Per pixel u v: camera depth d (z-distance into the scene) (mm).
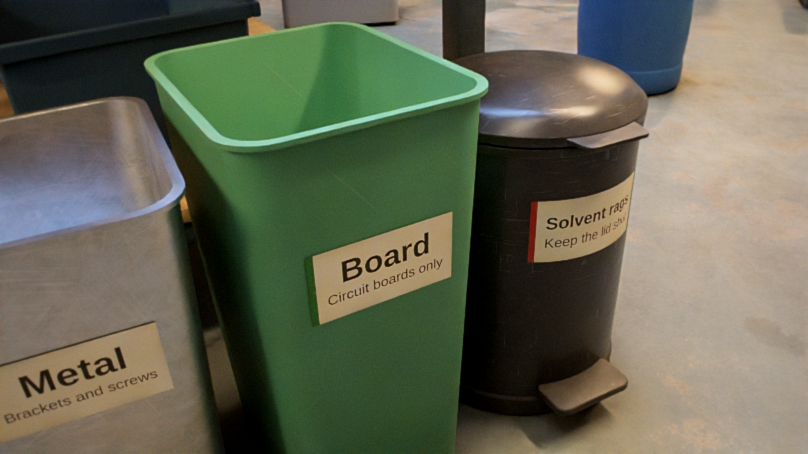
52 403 444
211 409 524
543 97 612
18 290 399
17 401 432
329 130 430
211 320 925
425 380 598
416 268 529
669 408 757
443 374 607
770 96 1584
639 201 1168
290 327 497
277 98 667
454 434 669
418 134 472
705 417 743
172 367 475
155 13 1181
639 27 1514
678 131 1421
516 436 732
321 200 457
